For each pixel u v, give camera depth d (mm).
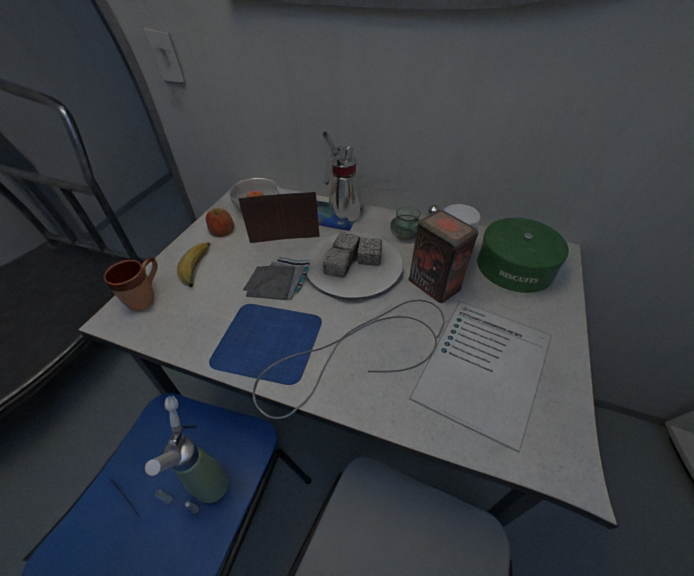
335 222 1117
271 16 897
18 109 1890
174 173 1392
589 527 1197
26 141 1921
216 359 783
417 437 662
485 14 757
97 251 1672
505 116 868
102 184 2297
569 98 801
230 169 1287
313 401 714
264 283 928
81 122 2105
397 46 846
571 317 843
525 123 863
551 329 821
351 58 899
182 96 1145
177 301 905
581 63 761
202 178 1365
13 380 1280
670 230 923
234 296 913
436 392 718
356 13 830
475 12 759
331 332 829
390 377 747
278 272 948
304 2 838
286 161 1181
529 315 851
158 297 916
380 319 846
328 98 991
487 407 694
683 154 820
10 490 1331
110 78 2204
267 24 912
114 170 2350
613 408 1443
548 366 756
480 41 786
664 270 995
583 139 844
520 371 746
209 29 973
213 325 850
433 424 678
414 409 698
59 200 1989
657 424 1422
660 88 764
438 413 690
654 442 1378
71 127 1279
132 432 975
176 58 1055
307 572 759
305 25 883
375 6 795
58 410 1509
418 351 789
